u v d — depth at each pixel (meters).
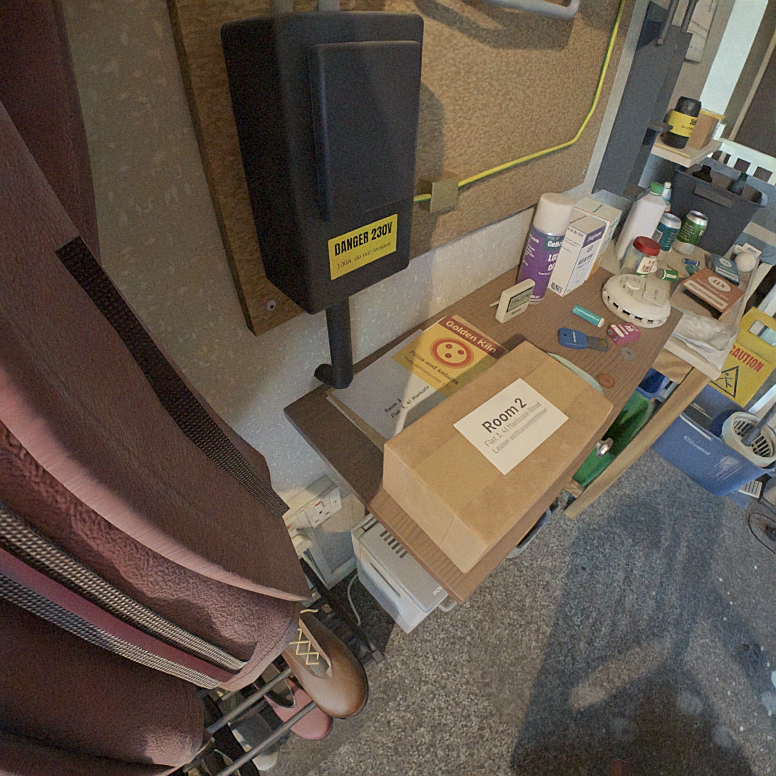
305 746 0.768
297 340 0.391
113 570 0.083
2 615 0.072
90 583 0.077
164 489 0.087
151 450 0.089
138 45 0.158
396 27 0.169
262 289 0.302
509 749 0.755
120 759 0.099
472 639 0.950
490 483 0.286
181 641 0.106
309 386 0.450
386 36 0.169
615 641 0.914
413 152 0.218
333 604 0.653
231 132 0.210
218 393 0.357
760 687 0.760
